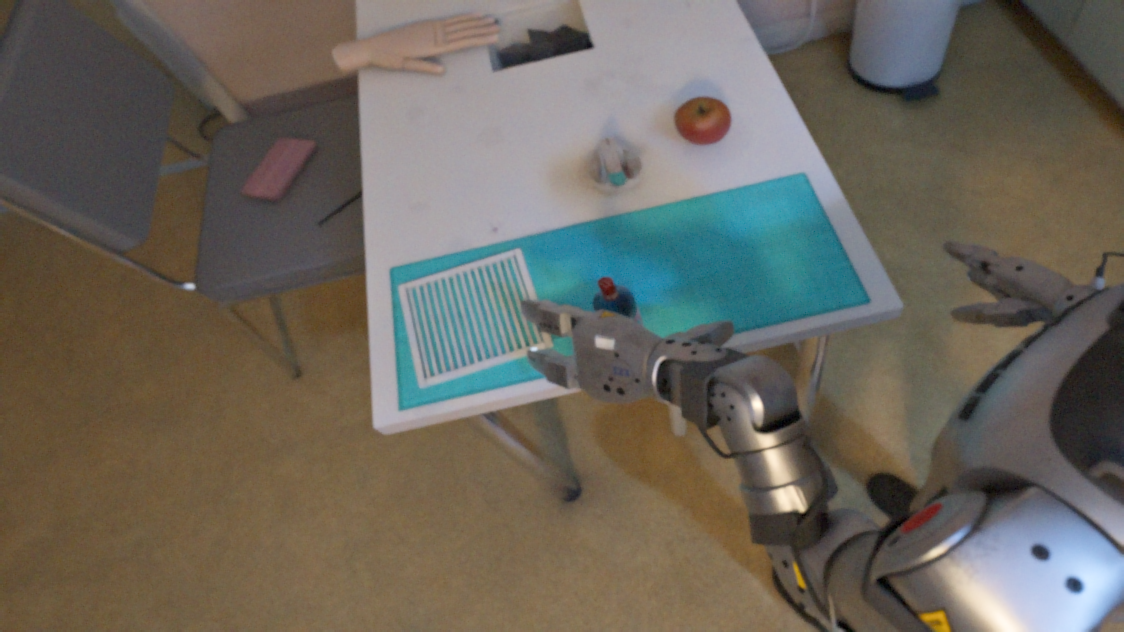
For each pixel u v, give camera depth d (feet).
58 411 5.733
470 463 5.034
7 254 6.787
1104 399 1.241
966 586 1.163
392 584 4.649
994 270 2.707
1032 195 5.637
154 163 4.326
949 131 6.099
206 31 5.641
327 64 6.137
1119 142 5.805
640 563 4.520
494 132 3.459
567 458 4.961
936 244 5.509
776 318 2.707
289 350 5.760
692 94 3.423
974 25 6.759
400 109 3.641
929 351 5.041
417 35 3.805
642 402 5.117
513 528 4.745
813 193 3.003
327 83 6.310
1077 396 1.270
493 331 2.813
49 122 3.733
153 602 4.796
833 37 6.921
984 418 1.385
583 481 4.857
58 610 4.857
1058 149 5.847
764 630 4.225
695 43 3.619
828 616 1.604
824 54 6.809
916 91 6.220
